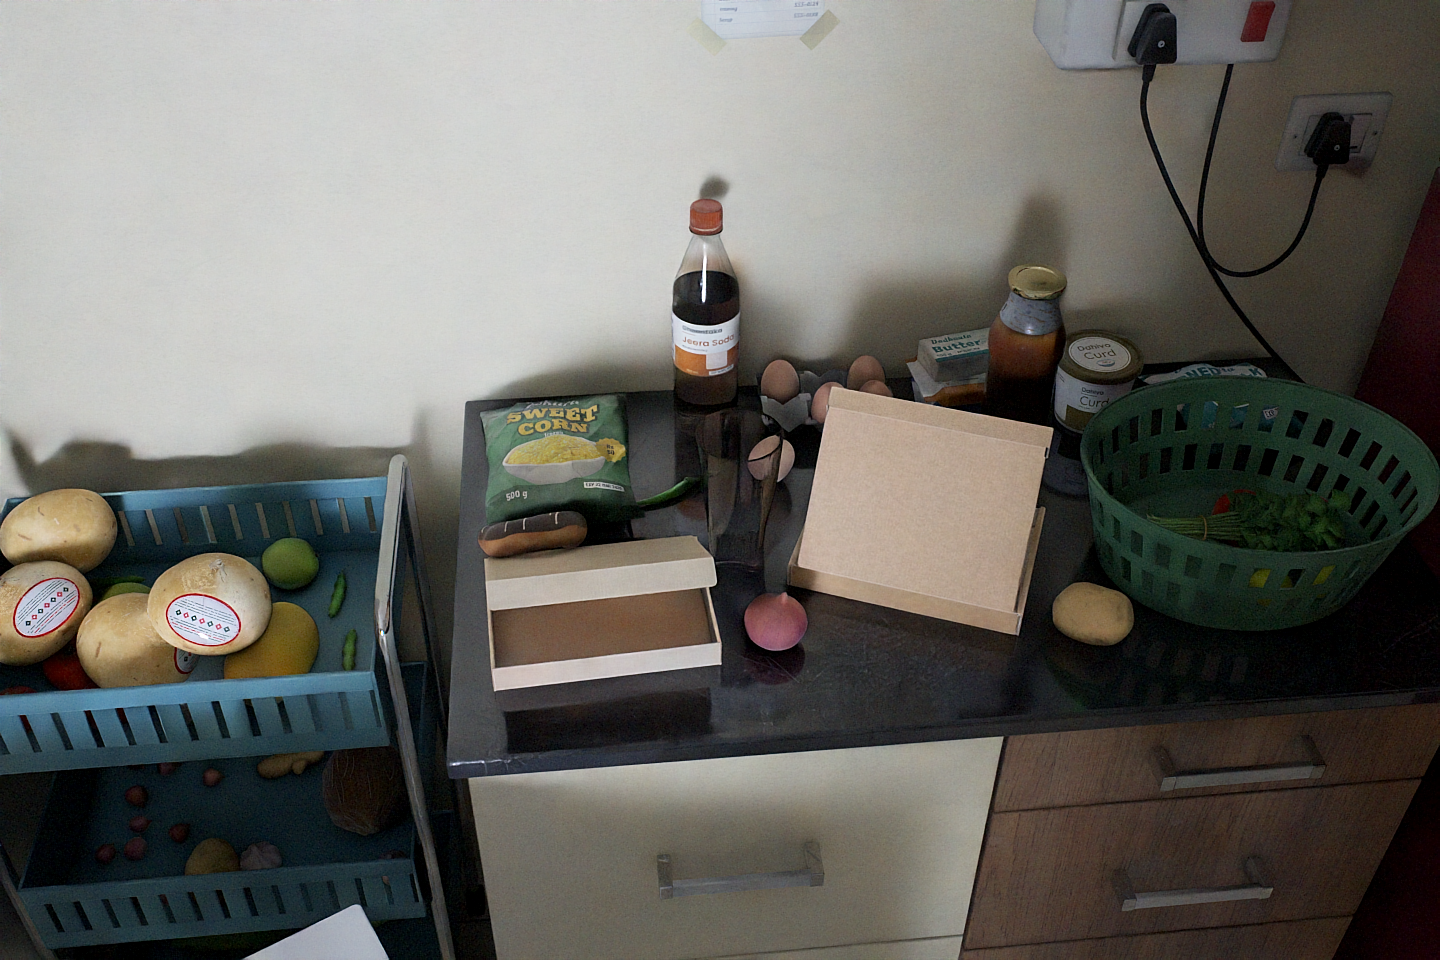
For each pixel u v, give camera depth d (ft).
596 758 4.116
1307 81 4.928
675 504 4.935
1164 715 4.266
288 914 5.306
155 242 4.853
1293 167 5.105
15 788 5.818
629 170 4.870
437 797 6.848
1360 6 4.773
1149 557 4.369
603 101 4.703
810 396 5.247
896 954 5.120
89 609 4.878
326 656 5.068
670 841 4.561
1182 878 5.005
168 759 4.706
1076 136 4.968
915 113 4.849
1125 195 5.139
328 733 4.709
